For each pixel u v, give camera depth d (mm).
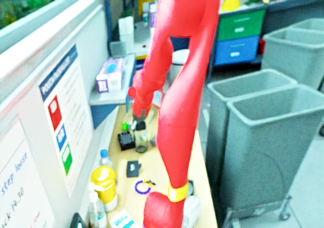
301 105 1498
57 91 800
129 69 1353
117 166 1284
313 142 2374
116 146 1420
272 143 1405
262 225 1834
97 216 942
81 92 1044
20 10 7406
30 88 640
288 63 2064
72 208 946
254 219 1882
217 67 3921
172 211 557
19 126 577
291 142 1414
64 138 859
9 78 606
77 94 994
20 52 682
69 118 906
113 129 1565
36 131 671
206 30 431
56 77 792
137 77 734
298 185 2040
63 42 876
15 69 631
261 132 1358
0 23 6654
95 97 1161
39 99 688
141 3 2531
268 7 2907
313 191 1973
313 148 2316
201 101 3362
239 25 3080
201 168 1152
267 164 1502
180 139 496
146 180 1165
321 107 1291
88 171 1158
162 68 604
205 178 1100
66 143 877
